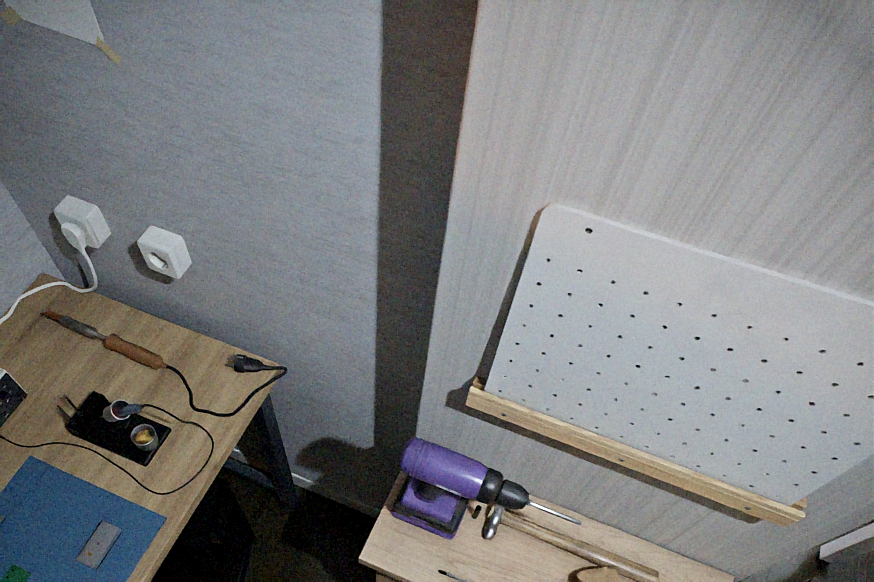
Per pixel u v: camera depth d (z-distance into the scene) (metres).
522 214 0.639
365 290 1.013
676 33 0.452
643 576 1.059
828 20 0.413
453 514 1.073
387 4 0.616
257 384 1.243
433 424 1.090
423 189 0.790
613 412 0.823
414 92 0.683
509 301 0.754
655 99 0.494
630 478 0.972
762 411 0.714
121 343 1.235
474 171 0.620
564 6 0.467
